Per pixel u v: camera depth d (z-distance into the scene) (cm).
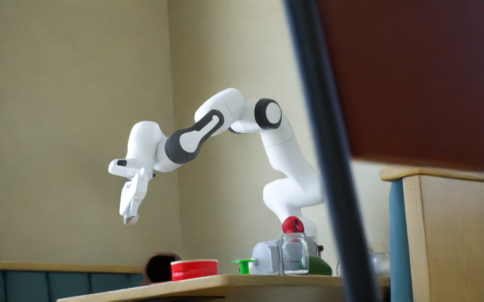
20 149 429.1
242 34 465.8
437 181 264.1
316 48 66.1
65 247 435.6
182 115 485.7
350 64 67.5
